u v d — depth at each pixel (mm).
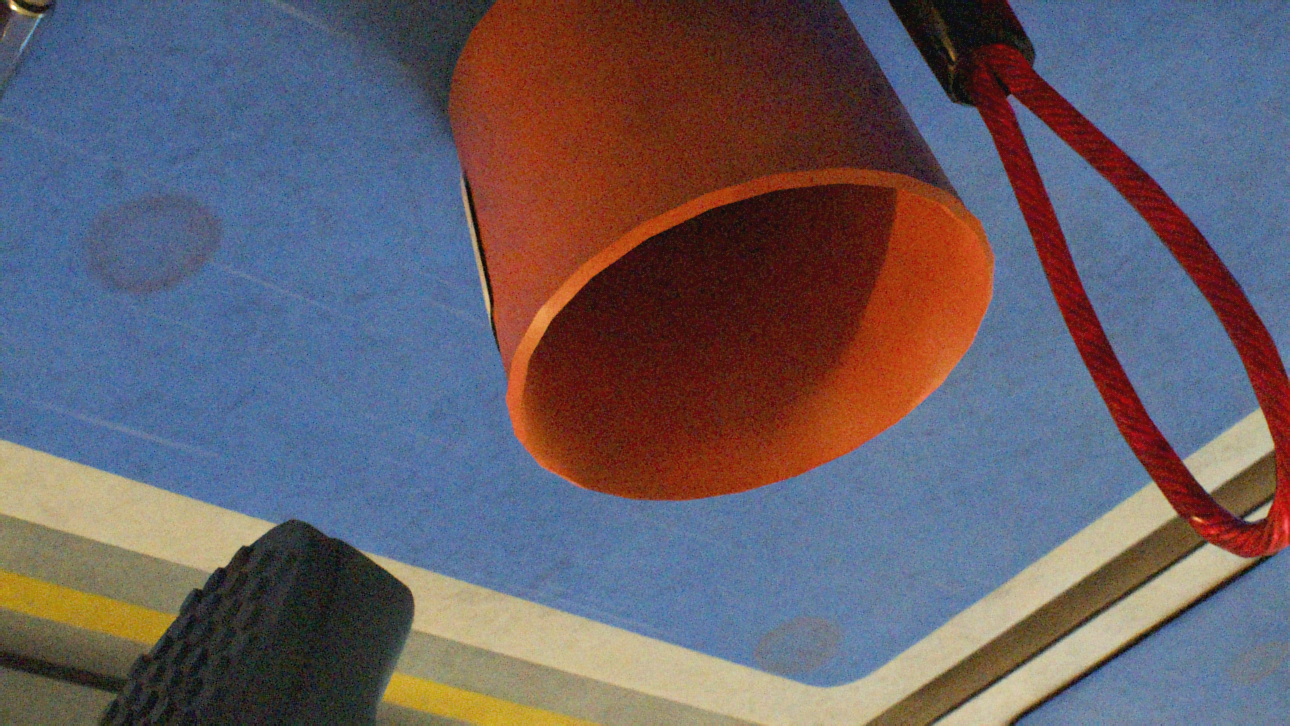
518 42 311
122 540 407
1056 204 401
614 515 444
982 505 484
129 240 340
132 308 353
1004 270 414
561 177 293
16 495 386
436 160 345
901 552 490
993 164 387
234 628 164
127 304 352
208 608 174
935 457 461
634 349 346
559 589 461
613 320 348
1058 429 467
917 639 528
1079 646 562
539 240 293
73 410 369
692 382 344
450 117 333
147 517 403
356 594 161
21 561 1901
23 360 355
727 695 527
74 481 388
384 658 160
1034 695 579
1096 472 487
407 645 2200
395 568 440
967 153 382
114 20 304
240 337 366
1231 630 577
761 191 278
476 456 413
